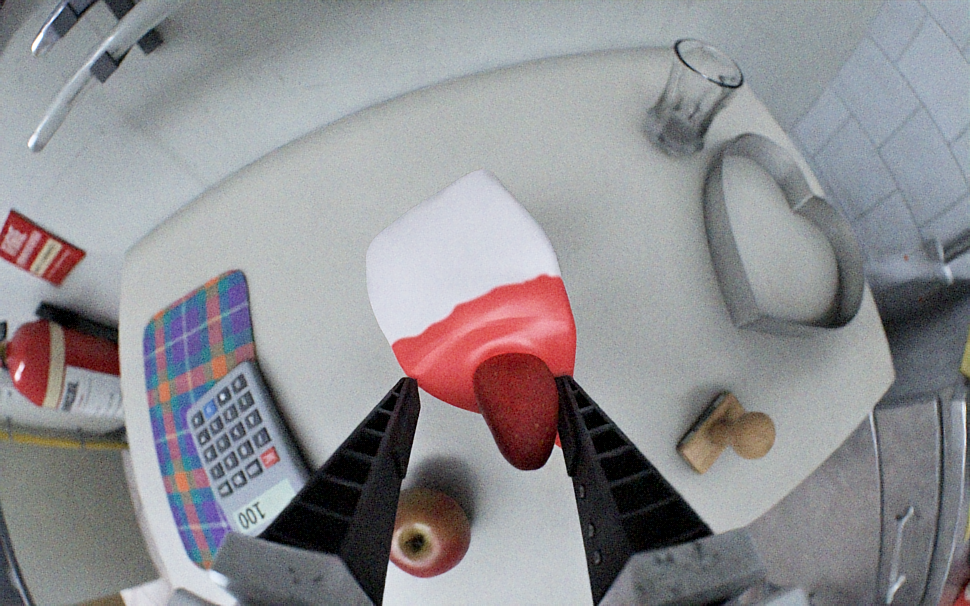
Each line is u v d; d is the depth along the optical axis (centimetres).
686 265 27.3
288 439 24.4
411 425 10.3
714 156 30.1
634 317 26.5
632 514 5.9
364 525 6.1
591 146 30.7
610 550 5.7
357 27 24.4
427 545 18.1
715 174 26.5
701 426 22.6
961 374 13.9
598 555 6.3
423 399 25.8
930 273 33.7
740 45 35.7
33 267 20.3
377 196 30.5
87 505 66.7
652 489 6.9
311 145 32.9
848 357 23.8
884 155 38.5
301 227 30.2
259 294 28.8
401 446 8.9
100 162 19.9
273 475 22.6
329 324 27.7
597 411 9.4
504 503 23.5
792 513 49.9
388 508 7.9
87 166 18.9
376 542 6.6
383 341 27.1
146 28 10.0
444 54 30.9
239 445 23.5
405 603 21.6
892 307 48.3
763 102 51.7
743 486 22.2
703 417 23.4
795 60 38.6
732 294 25.0
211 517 23.2
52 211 18.5
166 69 17.6
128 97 17.0
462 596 21.7
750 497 21.9
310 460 24.9
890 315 49.3
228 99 24.7
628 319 26.4
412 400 10.6
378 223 29.7
